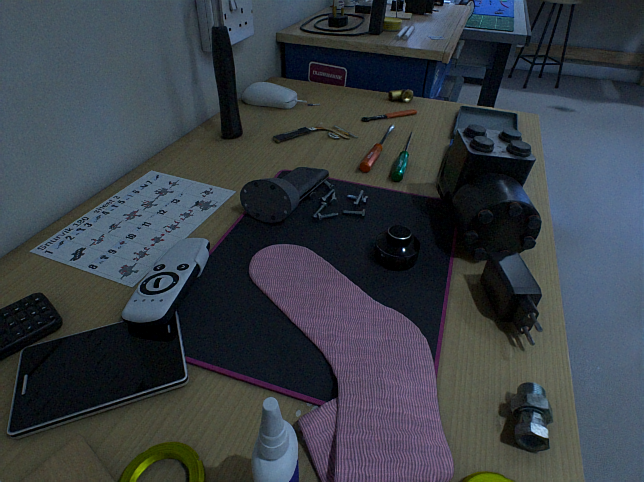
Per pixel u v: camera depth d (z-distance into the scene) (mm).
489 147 474
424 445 300
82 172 553
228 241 500
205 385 353
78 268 461
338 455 293
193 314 409
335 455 294
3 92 436
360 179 629
